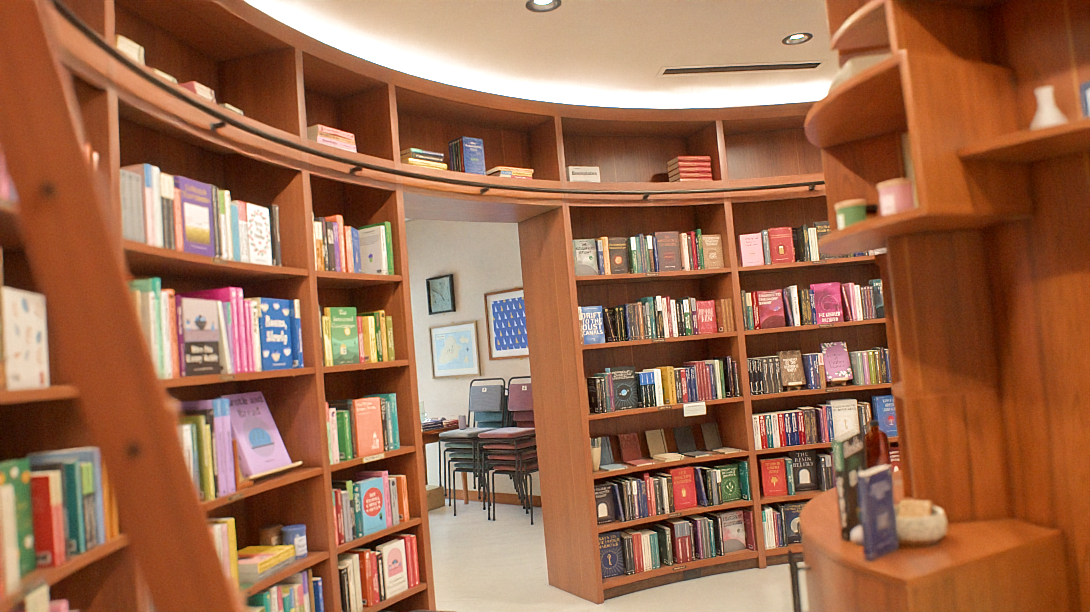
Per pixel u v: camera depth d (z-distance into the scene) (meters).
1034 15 1.833
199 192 2.464
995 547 1.758
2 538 1.413
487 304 7.261
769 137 4.964
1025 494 1.934
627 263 4.467
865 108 2.063
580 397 4.187
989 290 2.024
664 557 4.401
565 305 4.262
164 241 2.259
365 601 3.136
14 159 0.759
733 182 4.621
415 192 3.612
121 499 0.776
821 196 4.925
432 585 3.439
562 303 4.288
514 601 4.302
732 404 4.658
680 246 4.585
